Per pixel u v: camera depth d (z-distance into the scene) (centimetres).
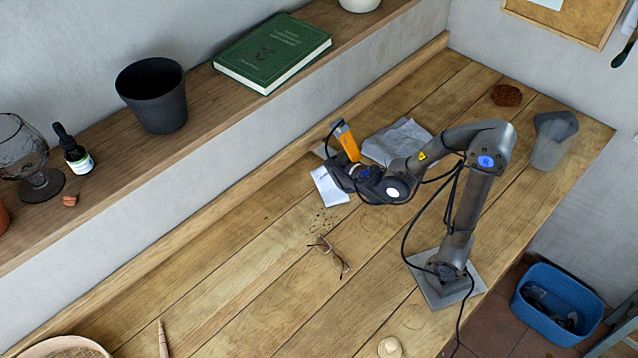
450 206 82.8
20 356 97.6
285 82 89.8
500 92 151.5
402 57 156.3
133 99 73.4
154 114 76.5
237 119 85.5
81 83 78.2
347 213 126.3
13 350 98.1
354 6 102.6
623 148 146.7
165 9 82.1
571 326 188.8
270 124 123.0
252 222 125.1
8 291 90.6
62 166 77.6
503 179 132.7
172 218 114.7
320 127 138.2
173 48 87.8
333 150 137.5
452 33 167.6
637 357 174.9
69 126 80.9
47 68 72.7
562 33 137.6
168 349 104.1
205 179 115.8
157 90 84.1
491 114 149.4
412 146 139.1
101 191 74.1
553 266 200.9
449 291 107.6
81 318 107.1
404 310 108.9
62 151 79.7
